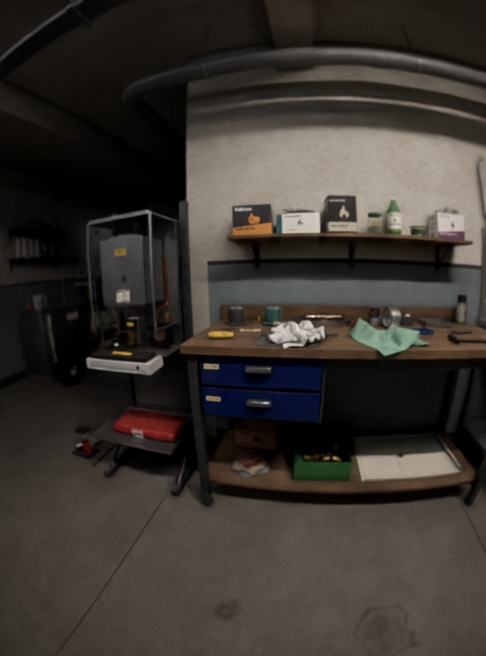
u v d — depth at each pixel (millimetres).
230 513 1182
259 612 645
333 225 1257
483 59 769
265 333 1214
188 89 1400
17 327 2769
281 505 1219
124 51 1149
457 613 411
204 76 1145
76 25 631
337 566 814
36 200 2921
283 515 1150
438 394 1426
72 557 809
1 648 281
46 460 1471
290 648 479
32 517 975
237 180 1470
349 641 462
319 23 953
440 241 1110
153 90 1223
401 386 1478
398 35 887
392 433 1494
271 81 1284
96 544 916
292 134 1342
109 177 3569
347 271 1435
